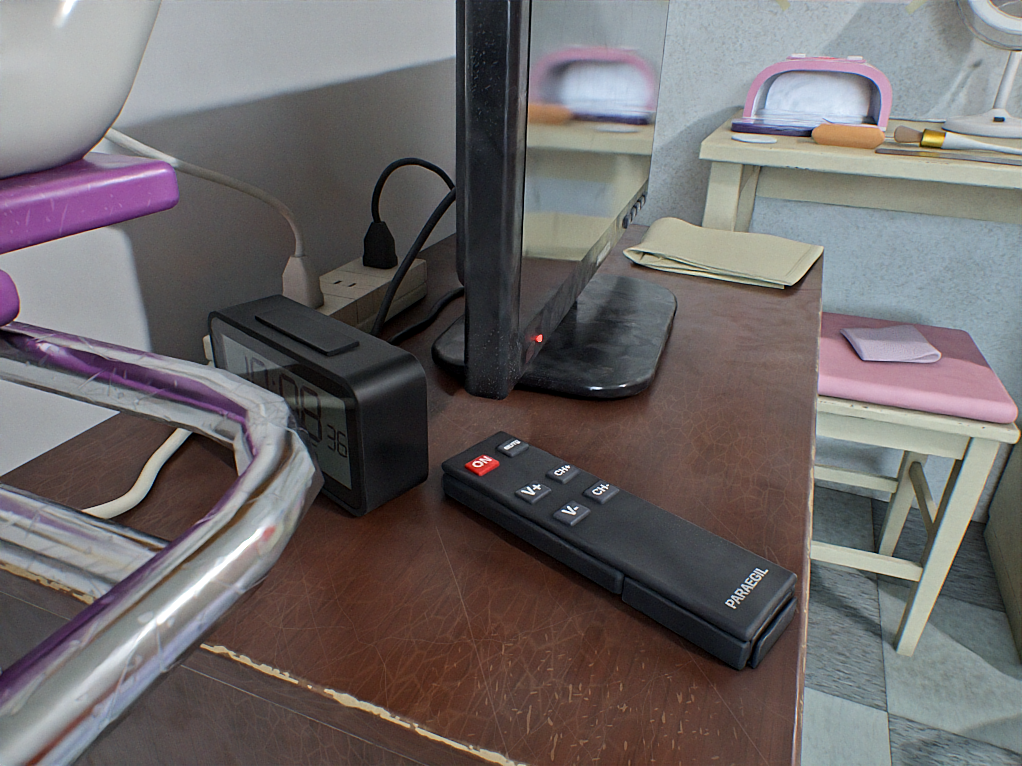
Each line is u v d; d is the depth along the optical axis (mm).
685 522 312
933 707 1048
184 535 58
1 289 89
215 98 470
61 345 89
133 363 85
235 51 478
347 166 620
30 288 379
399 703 248
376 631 277
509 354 325
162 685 323
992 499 1421
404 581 301
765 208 1359
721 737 240
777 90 1202
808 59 1081
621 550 294
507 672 261
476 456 354
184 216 465
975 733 1011
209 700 313
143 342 455
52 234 124
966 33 1142
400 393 320
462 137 337
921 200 1203
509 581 303
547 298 373
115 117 144
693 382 477
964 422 942
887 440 1002
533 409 438
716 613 265
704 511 351
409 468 341
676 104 1344
